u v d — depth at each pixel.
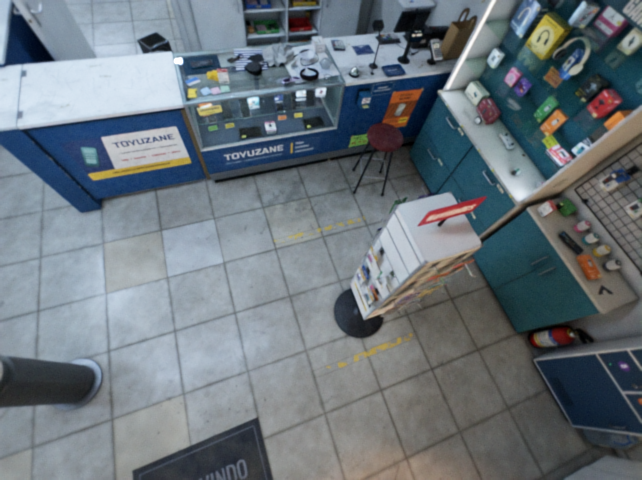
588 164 1.848
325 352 2.334
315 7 3.312
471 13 2.500
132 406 2.036
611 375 1.888
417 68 2.515
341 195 3.010
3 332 2.139
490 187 2.316
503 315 2.645
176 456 1.941
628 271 1.904
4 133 1.821
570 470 2.174
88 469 1.867
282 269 2.592
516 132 2.374
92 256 2.450
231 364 2.220
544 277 2.139
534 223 2.107
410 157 3.348
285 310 2.441
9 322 2.171
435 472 2.072
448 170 2.714
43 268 2.364
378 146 2.480
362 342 2.401
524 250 2.239
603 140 1.583
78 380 1.898
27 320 2.190
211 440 2.000
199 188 2.853
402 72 2.461
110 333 2.216
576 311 1.979
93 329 2.215
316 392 2.204
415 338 2.464
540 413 2.322
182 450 1.959
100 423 1.975
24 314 2.205
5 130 1.808
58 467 1.854
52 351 2.123
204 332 2.295
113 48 3.562
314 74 2.324
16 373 1.469
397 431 2.155
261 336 2.331
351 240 2.797
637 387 1.827
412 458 2.093
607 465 2.053
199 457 1.953
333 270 2.644
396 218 1.213
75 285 2.336
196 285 2.445
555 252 2.014
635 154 1.727
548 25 1.851
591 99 1.789
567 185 2.096
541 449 2.212
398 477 2.035
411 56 2.580
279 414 2.116
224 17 3.071
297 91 2.255
